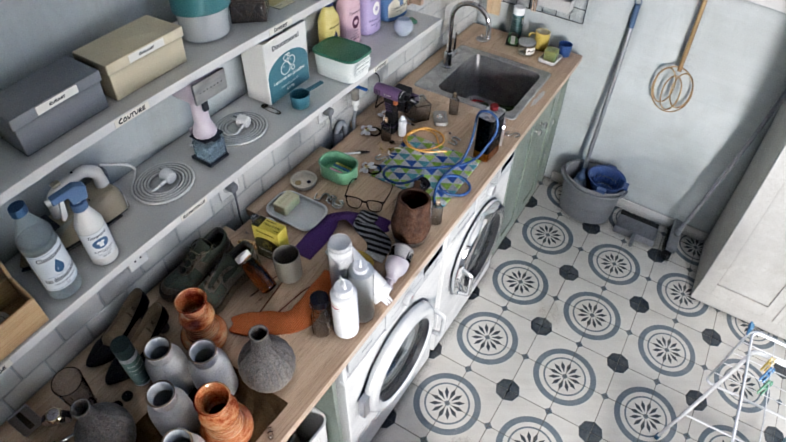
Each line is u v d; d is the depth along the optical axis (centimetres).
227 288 157.2
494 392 234.8
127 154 133.8
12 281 100.2
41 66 103.9
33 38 99.7
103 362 140.8
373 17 188.3
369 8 184.6
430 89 244.0
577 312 266.3
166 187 132.2
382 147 213.1
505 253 294.0
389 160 206.7
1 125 89.3
